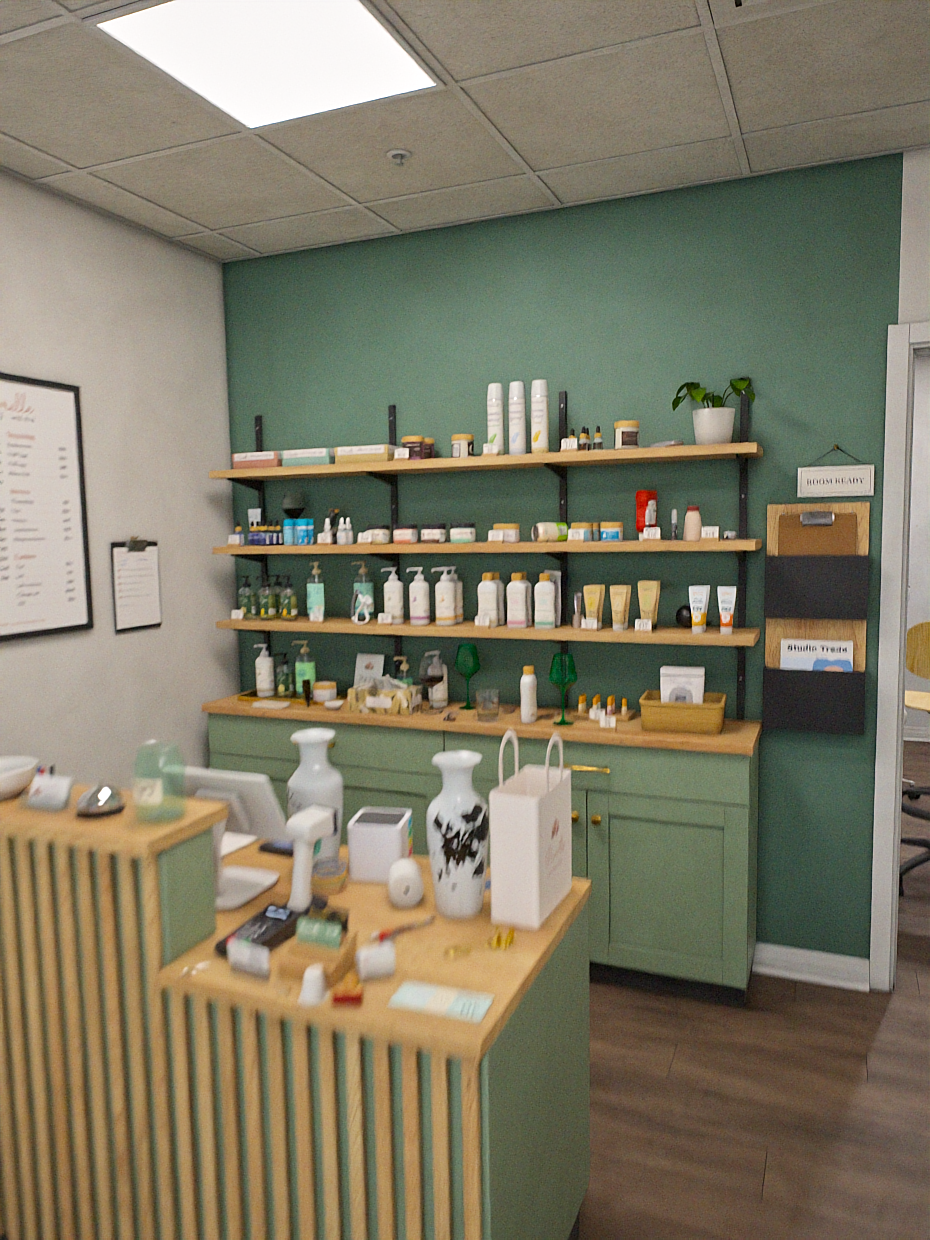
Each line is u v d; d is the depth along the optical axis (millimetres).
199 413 3484
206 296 3507
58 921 1663
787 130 2480
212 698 3595
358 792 3205
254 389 3589
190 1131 1569
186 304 3401
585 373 3060
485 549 2993
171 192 2848
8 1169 1764
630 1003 2825
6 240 2665
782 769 2936
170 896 1563
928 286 2637
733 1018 2728
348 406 3430
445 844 1699
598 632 2872
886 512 2728
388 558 3345
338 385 3438
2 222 2651
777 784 2947
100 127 2385
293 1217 1512
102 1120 1647
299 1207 1505
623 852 2840
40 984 1692
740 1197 2003
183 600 3423
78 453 2911
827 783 2885
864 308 2708
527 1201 1531
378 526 3207
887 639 2762
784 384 2817
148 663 3256
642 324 2969
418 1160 1384
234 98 2223
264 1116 1515
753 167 2734
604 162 2666
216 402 3577
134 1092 1607
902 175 2635
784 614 2811
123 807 1647
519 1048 1473
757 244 2807
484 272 3165
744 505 2885
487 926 1686
